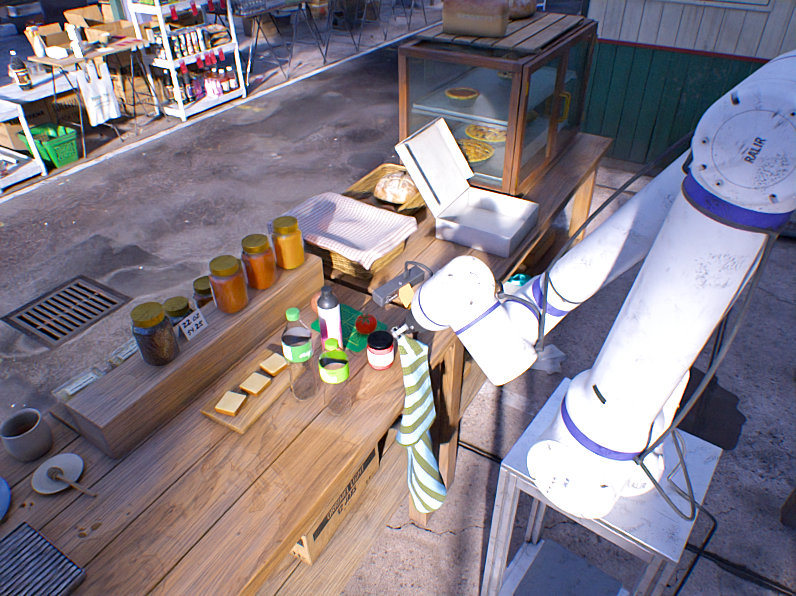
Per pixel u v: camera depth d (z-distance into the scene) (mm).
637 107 4054
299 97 5852
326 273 1775
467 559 1920
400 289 1192
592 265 938
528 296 1077
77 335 2880
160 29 5363
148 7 4813
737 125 549
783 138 528
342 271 1767
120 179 4349
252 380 1361
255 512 1117
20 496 1149
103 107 4634
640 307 744
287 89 6074
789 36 3383
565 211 3844
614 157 4327
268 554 1047
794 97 509
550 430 976
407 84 2099
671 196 798
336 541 1596
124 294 3156
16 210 3975
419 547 1957
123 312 3027
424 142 1940
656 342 742
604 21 3879
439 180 1952
